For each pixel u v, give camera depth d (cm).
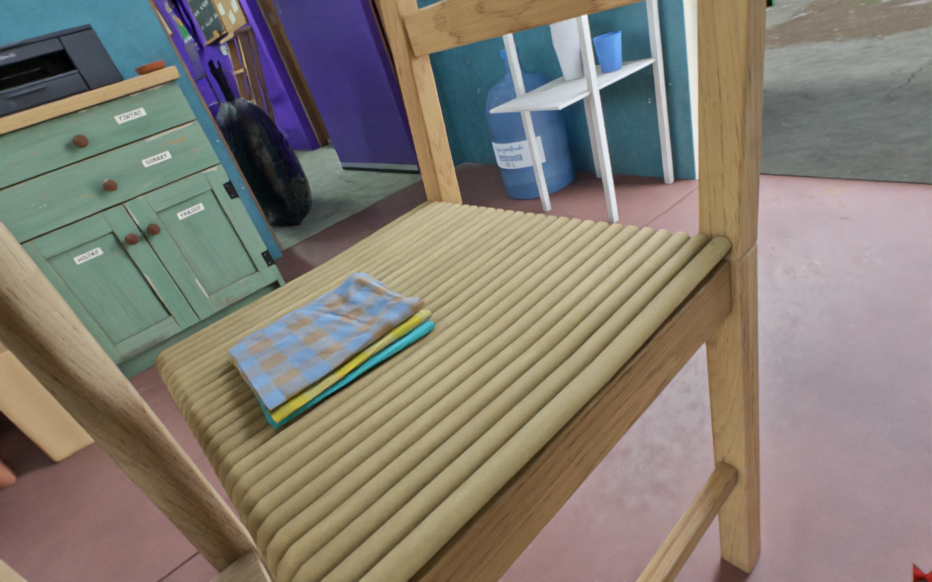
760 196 136.3
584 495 74.7
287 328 44.4
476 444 28.2
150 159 138.6
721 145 36.3
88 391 48.2
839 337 86.4
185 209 147.3
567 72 149.9
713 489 50.0
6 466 122.1
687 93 144.9
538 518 29.5
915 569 54.9
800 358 85.0
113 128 132.3
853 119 161.6
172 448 54.2
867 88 181.0
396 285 49.5
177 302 151.2
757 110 35.5
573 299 37.9
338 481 29.1
